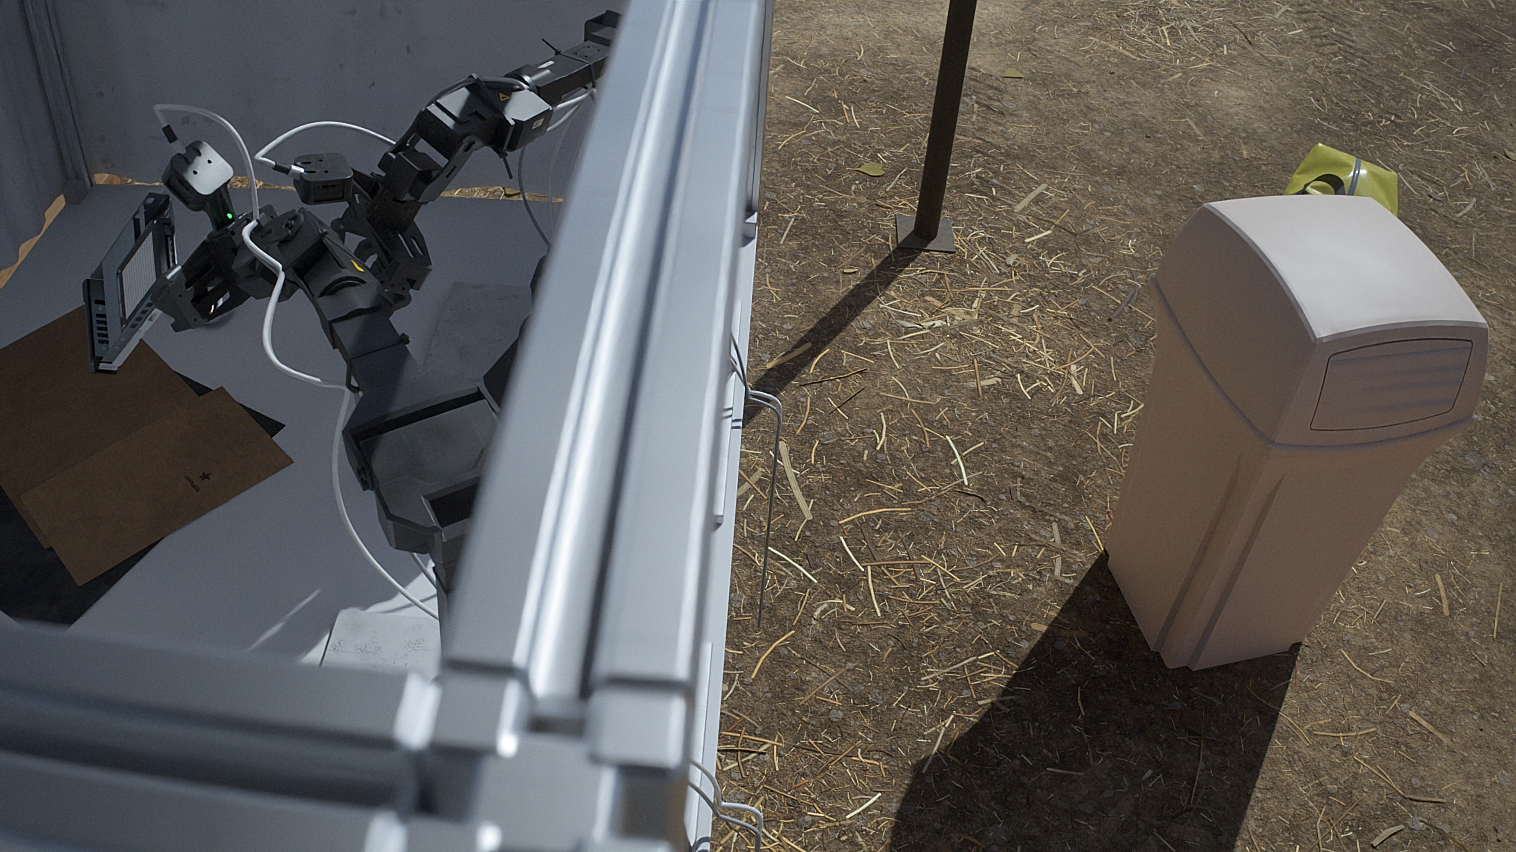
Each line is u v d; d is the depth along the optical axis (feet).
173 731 0.442
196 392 4.921
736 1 0.896
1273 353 5.630
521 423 0.562
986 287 9.721
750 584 7.444
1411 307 5.547
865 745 6.679
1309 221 5.967
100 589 4.155
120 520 4.391
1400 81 13.371
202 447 4.687
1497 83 13.743
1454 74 13.748
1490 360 9.556
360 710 0.447
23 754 0.441
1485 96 13.403
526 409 0.569
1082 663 7.151
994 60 12.625
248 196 5.967
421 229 5.820
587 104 5.720
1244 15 14.218
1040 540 7.816
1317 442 5.729
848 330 9.221
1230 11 14.257
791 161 10.877
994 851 6.244
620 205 0.692
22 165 5.444
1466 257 10.682
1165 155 11.479
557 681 0.490
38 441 4.653
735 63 0.823
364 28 5.466
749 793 6.425
